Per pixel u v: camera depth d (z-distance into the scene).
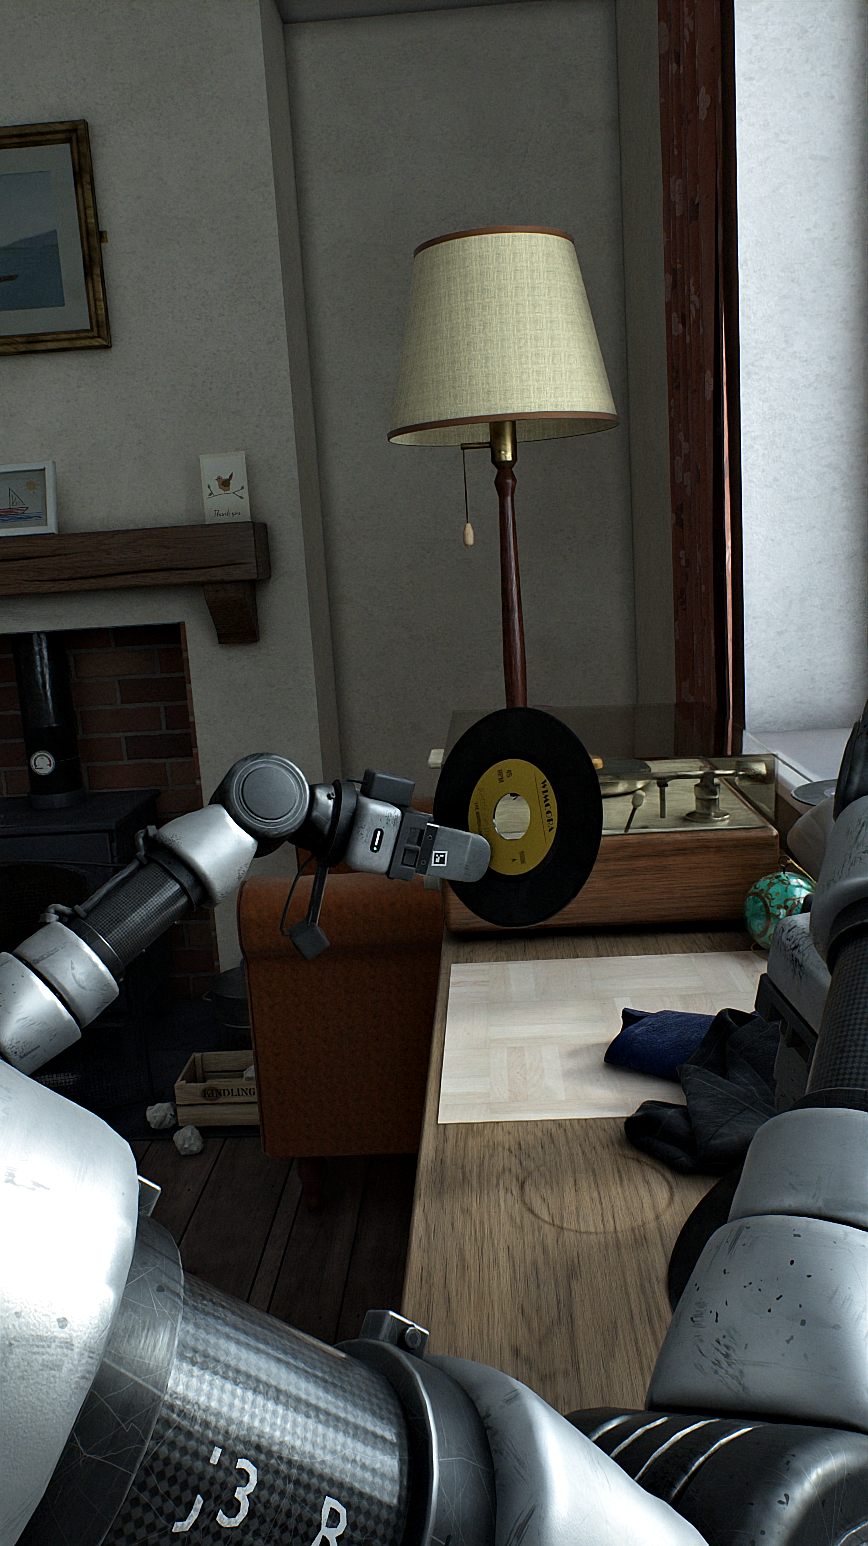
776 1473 0.237
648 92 2.312
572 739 0.889
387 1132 2.061
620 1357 0.563
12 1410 0.148
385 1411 0.205
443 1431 0.203
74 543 2.521
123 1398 0.166
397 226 2.846
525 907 0.912
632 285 2.696
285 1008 2.027
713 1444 0.257
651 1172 0.726
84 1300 0.159
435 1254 0.656
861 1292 0.287
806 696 1.719
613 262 2.837
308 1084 2.052
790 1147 0.333
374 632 3.030
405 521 2.974
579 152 2.795
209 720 2.737
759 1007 0.527
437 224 2.840
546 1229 0.673
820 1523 0.233
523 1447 0.204
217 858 0.854
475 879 0.932
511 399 1.524
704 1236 0.632
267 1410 0.186
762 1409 0.279
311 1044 2.037
